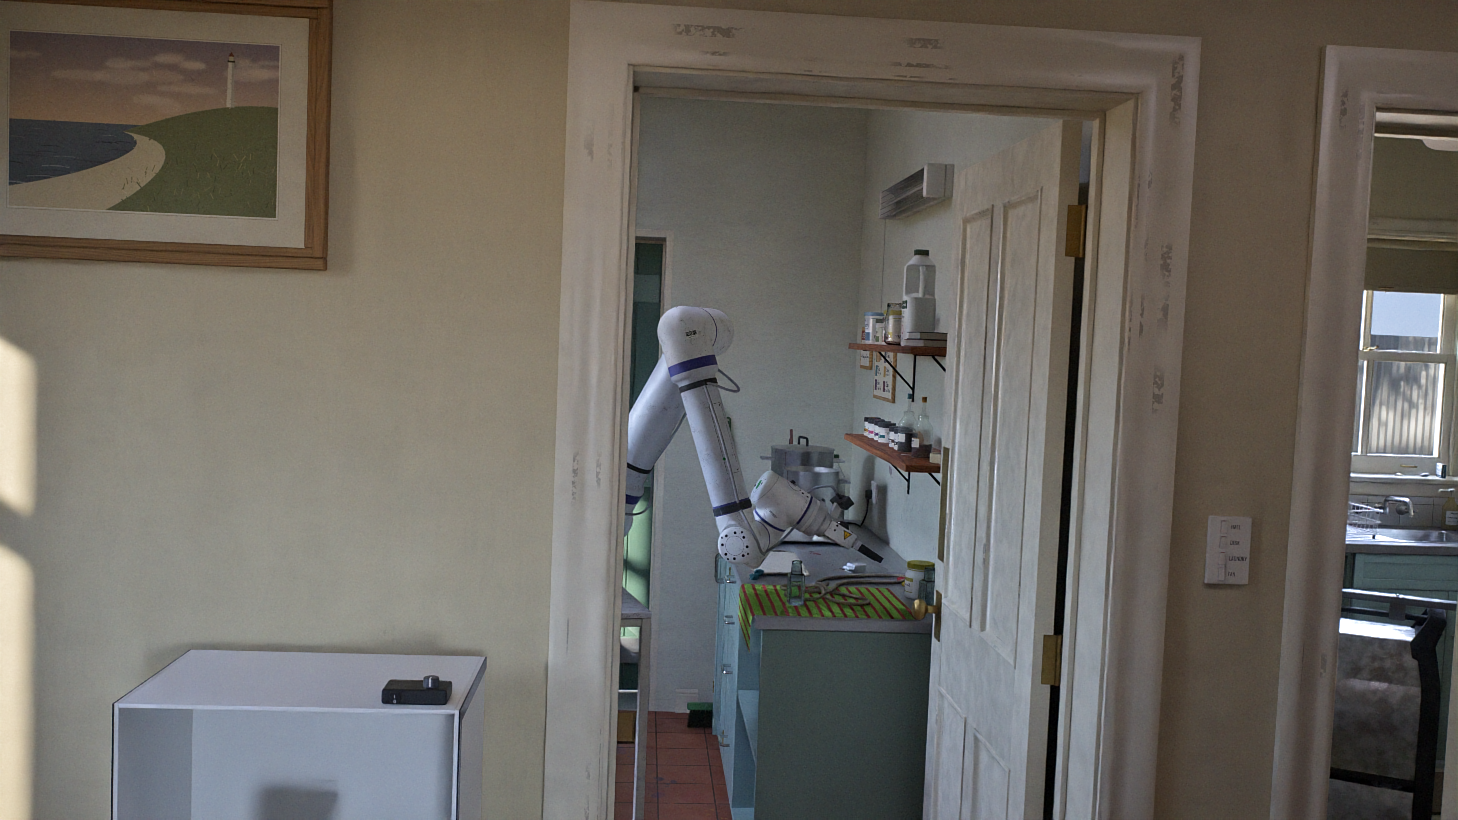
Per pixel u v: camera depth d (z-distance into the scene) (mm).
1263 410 2220
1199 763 2251
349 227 2095
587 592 2148
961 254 3101
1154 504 2198
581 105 2090
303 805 2082
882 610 3549
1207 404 2212
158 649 2116
